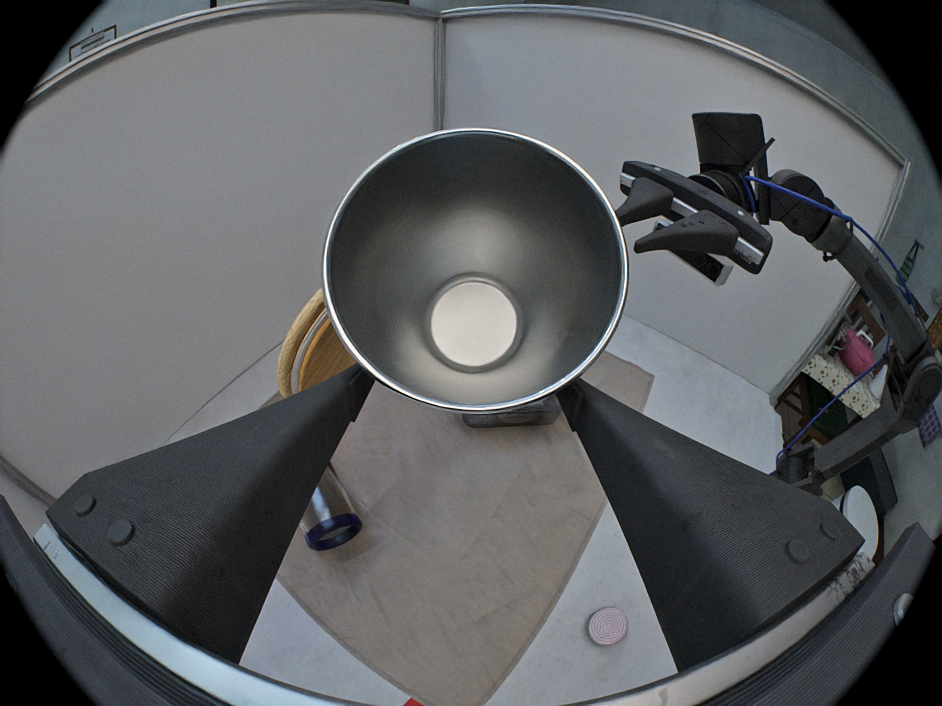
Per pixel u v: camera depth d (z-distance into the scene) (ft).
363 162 2.029
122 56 0.364
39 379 0.615
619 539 1.340
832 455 0.761
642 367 2.132
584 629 1.046
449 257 0.531
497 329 0.614
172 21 0.431
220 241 1.449
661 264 2.079
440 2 3.297
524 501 1.497
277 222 1.725
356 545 1.308
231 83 0.969
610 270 0.279
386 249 0.379
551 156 0.272
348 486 1.505
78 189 0.564
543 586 1.203
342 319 0.266
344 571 1.214
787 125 0.895
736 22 3.328
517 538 1.368
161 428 1.484
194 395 1.670
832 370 2.141
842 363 2.233
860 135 0.507
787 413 4.650
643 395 1.957
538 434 1.762
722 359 2.139
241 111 1.125
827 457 0.790
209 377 1.739
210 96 0.924
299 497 0.169
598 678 0.864
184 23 0.492
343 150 1.836
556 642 1.015
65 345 0.758
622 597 1.133
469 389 0.345
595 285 0.310
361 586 1.175
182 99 0.807
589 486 1.544
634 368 2.117
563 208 0.323
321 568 1.208
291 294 2.091
